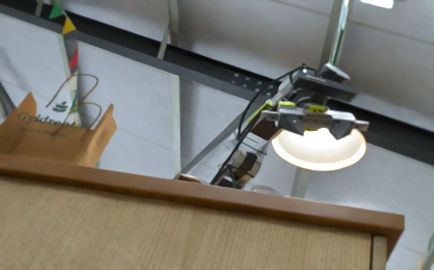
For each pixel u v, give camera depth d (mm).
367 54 4091
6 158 930
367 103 4384
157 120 5997
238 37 4631
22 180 917
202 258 805
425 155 3929
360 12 3897
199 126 5686
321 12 4058
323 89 1174
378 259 810
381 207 5074
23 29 6189
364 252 819
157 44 4990
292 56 4467
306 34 4256
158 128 6085
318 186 5336
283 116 1123
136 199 890
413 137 4097
